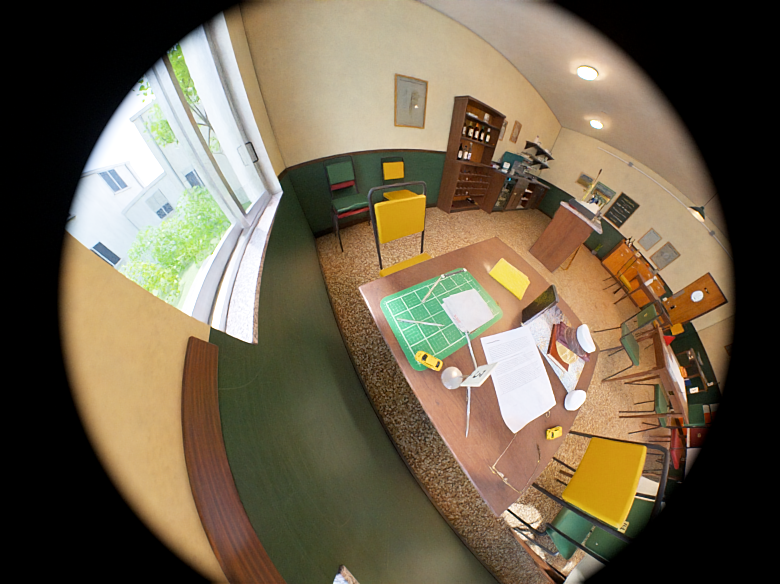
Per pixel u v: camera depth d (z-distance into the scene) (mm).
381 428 682
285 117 606
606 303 1332
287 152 881
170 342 56
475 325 383
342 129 947
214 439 54
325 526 69
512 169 1811
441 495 496
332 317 1040
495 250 595
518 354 340
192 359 74
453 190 1936
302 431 194
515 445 210
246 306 229
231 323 206
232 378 123
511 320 401
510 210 2806
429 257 956
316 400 308
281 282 419
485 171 1809
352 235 1878
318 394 335
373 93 719
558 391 265
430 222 2097
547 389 275
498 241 642
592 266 1922
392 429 773
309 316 573
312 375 363
